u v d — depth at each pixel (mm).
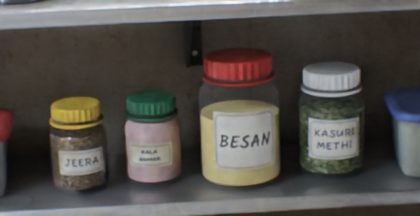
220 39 1677
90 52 1670
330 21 1680
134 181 1588
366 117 1730
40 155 1714
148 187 1562
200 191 1539
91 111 1516
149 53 1677
